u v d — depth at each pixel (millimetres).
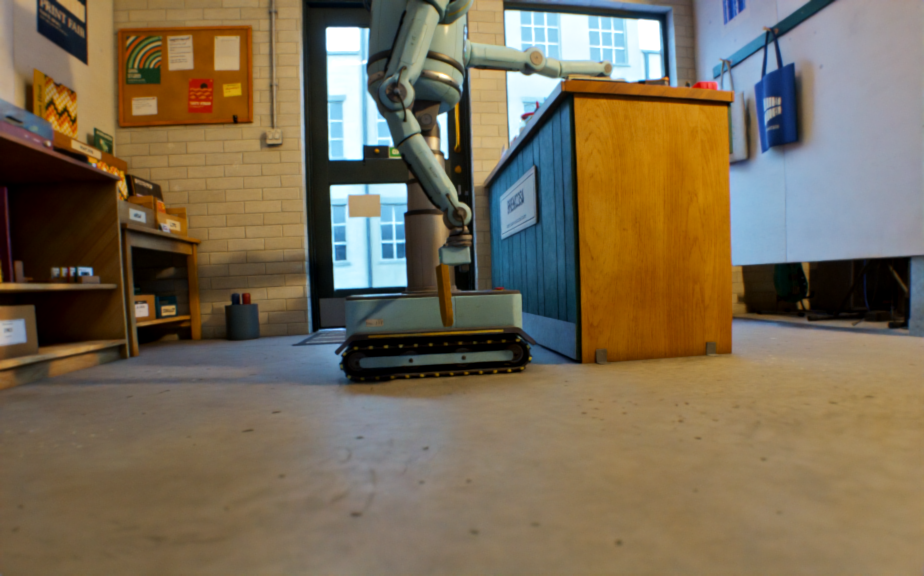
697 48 3371
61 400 1274
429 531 552
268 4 2962
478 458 790
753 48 2783
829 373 1311
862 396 1045
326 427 989
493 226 3094
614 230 1648
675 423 931
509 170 2552
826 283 3441
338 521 579
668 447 799
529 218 2154
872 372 1291
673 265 1688
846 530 495
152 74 2871
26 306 1595
